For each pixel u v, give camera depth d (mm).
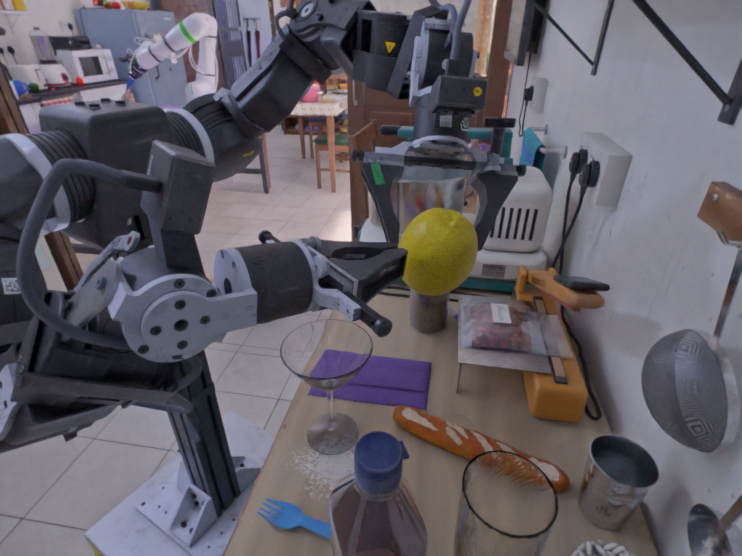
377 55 477
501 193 430
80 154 460
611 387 684
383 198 423
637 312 619
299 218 3430
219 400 1757
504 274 925
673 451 502
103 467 1493
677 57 574
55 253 1998
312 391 705
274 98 588
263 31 7174
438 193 898
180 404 337
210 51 2911
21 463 1508
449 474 578
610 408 681
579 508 538
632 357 622
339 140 3817
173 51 2760
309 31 544
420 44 428
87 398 314
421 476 575
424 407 676
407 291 977
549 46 1383
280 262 293
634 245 647
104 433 1617
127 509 875
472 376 739
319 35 549
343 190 4021
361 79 514
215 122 601
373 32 478
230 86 6558
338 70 597
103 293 240
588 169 725
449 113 390
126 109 480
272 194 3921
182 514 838
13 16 3558
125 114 473
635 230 649
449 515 529
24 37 3659
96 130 452
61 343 264
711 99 490
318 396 699
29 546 1270
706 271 470
